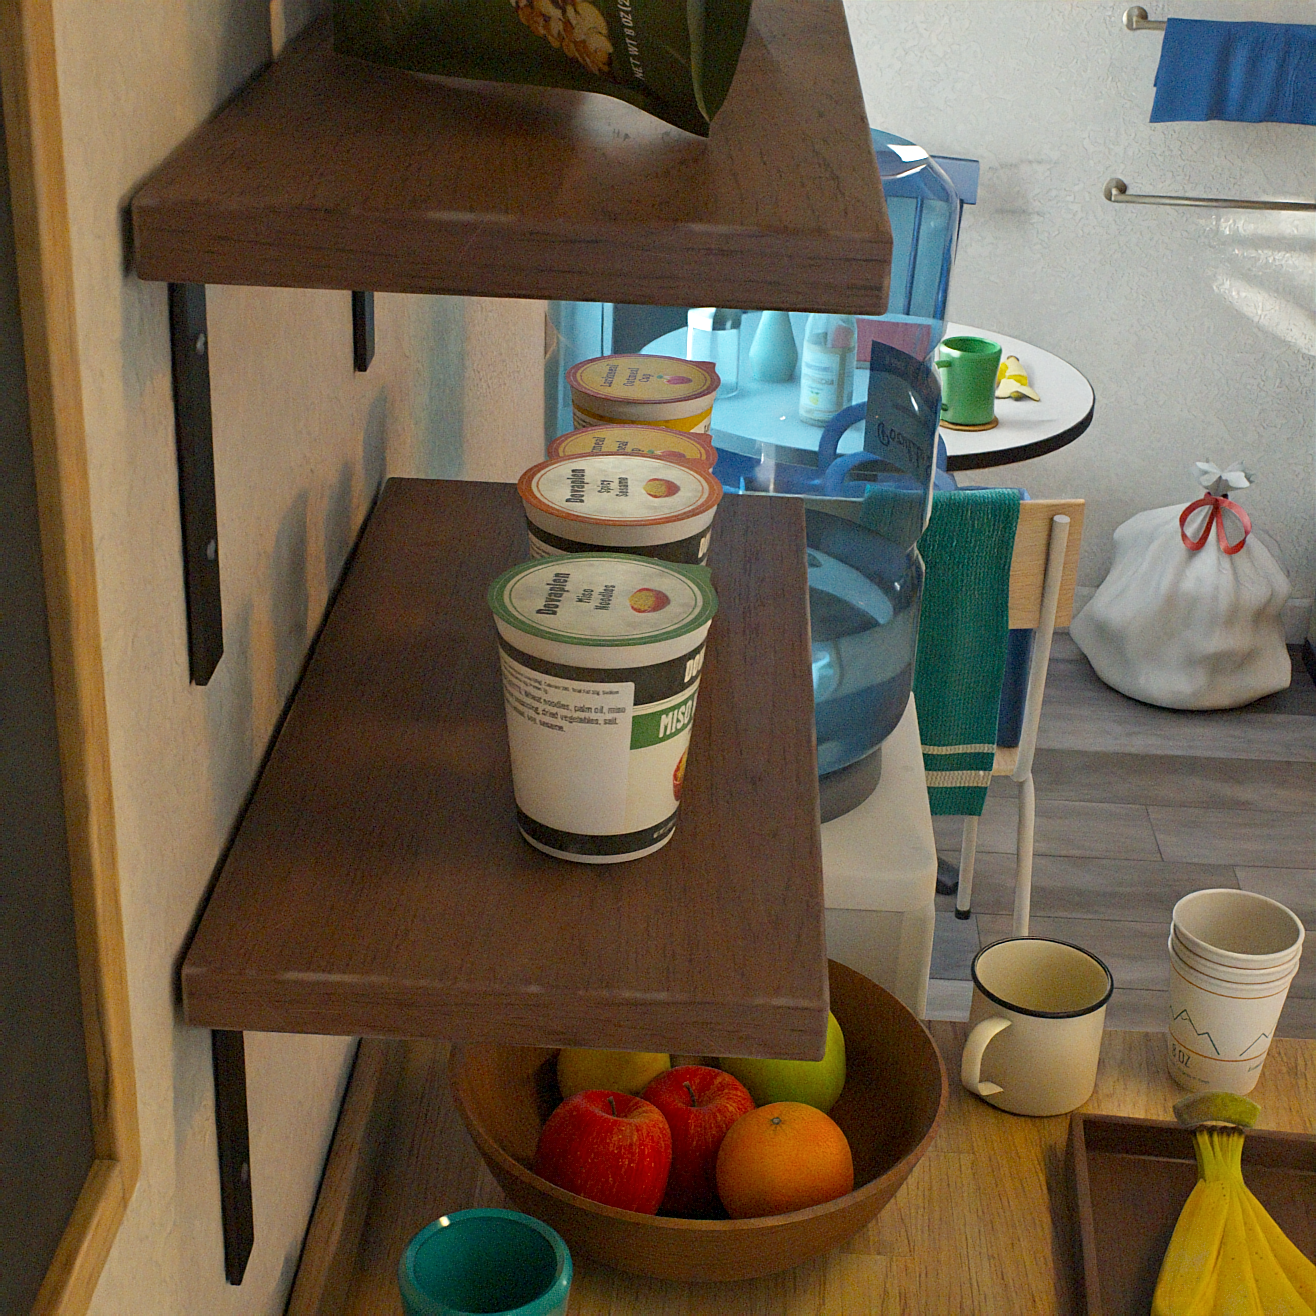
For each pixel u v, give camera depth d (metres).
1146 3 3.738
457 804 0.953
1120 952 3.222
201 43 0.811
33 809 0.598
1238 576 3.811
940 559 2.573
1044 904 3.334
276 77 0.888
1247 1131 1.326
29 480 0.582
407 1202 1.284
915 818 1.571
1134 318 3.970
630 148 0.798
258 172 0.744
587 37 0.814
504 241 0.710
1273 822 3.588
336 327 1.128
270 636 0.997
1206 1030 1.382
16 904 0.588
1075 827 3.548
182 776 0.841
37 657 0.595
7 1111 0.589
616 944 0.860
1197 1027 1.385
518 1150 1.272
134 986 0.784
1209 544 3.825
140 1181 0.807
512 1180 1.173
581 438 1.151
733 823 0.948
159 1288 0.845
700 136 0.818
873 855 1.523
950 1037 1.454
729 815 0.954
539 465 1.028
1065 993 1.424
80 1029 0.657
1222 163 3.847
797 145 0.813
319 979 0.833
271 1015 0.841
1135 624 3.860
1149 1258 1.256
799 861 0.922
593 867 0.911
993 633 2.622
